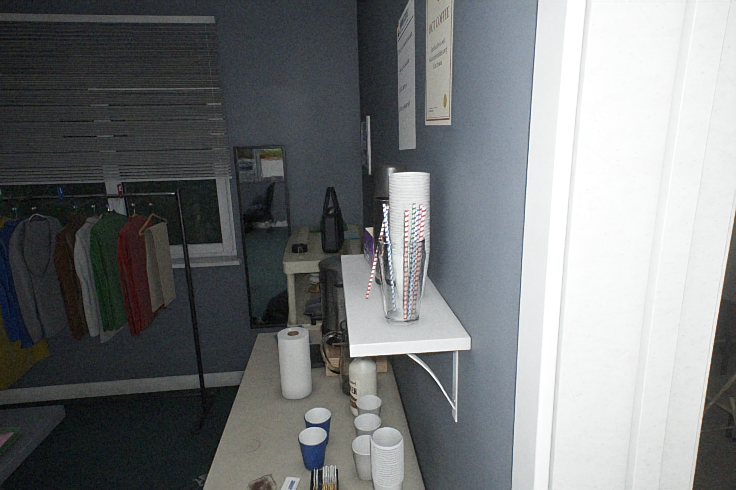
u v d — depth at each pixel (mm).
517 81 527
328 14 2923
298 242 2715
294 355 1611
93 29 2817
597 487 495
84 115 2918
